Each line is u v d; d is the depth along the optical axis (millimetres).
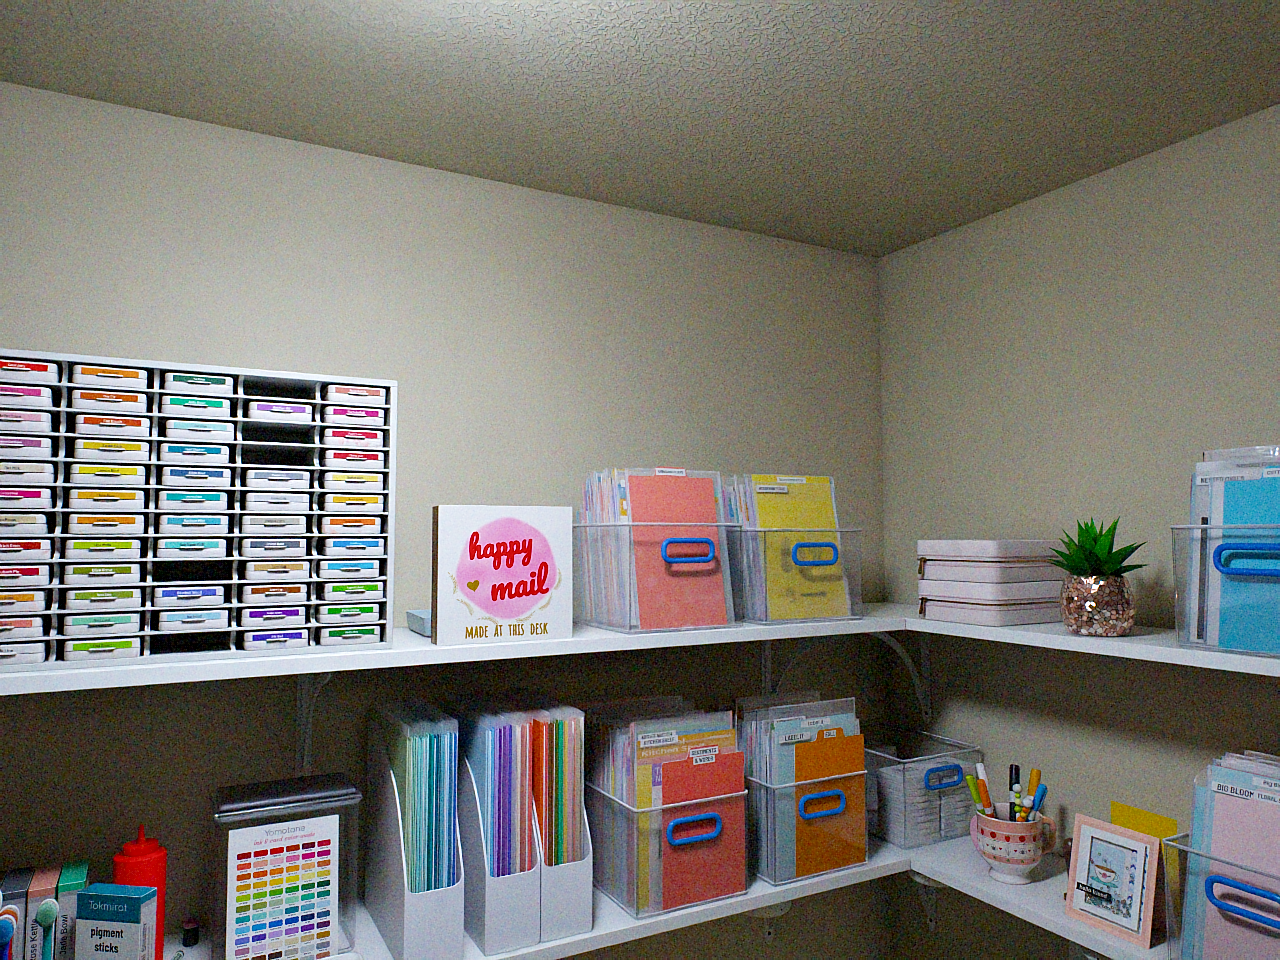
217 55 1080
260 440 1127
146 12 991
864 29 1026
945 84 1152
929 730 1712
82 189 1177
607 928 1190
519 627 1167
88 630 940
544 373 1487
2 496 905
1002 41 1051
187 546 988
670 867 1245
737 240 1699
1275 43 1056
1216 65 1106
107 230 1189
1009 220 1586
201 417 1003
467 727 1213
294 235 1305
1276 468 1030
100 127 1192
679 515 1324
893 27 1022
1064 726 1458
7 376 918
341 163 1344
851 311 1831
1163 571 1322
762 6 981
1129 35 1039
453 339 1413
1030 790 1383
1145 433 1353
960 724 1647
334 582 1075
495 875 1139
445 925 1088
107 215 1190
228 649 1024
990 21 1010
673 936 1541
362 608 1075
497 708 1285
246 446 1054
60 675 902
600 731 1346
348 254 1341
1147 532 1345
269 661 998
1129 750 1359
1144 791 1337
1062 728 1461
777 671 1684
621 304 1567
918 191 1511
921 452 1753
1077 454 1453
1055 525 1485
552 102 1198
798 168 1416
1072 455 1461
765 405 1708
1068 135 1300
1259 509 1038
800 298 1767
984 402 1622
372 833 1233
